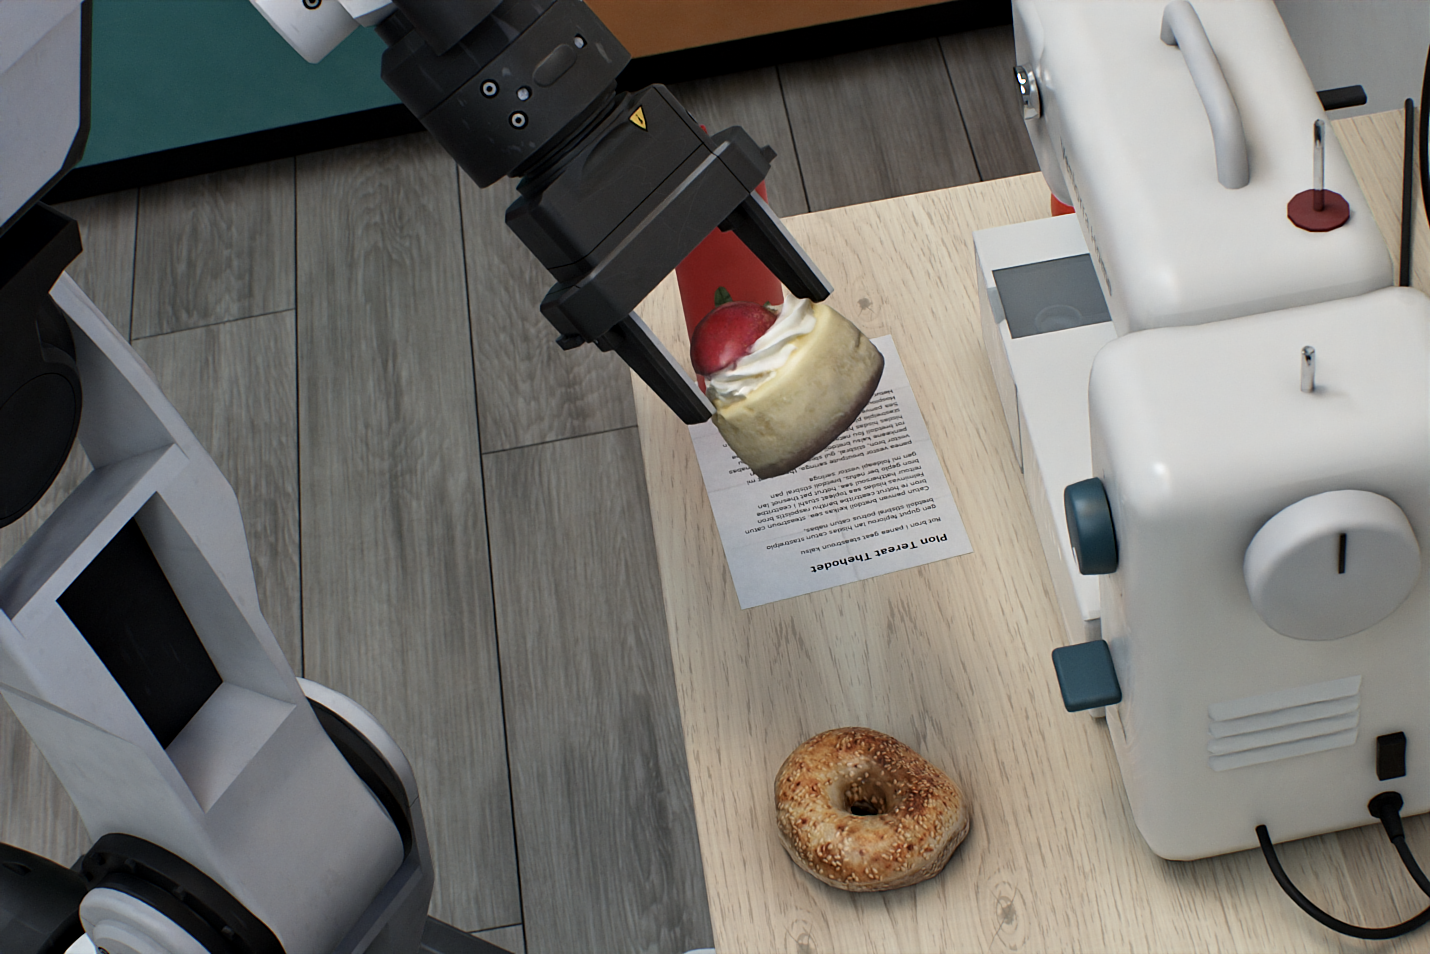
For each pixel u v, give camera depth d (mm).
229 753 1466
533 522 2572
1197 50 1224
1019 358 1434
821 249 1644
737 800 1363
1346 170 1211
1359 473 1110
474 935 2249
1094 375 1170
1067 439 1388
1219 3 1297
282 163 3009
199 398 2756
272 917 1476
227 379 2770
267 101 2872
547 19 1160
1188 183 1209
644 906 2248
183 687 1486
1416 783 1259
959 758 1363
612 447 2628
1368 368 1135
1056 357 1431
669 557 1485
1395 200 1609
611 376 2698
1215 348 1155
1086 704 1244
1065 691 1249
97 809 1489
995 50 2982
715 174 1202
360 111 2983
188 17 2784
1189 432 1123
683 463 1533
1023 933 1285
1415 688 1209
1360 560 1103
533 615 2490
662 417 1561
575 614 2484
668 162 1196
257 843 1469
